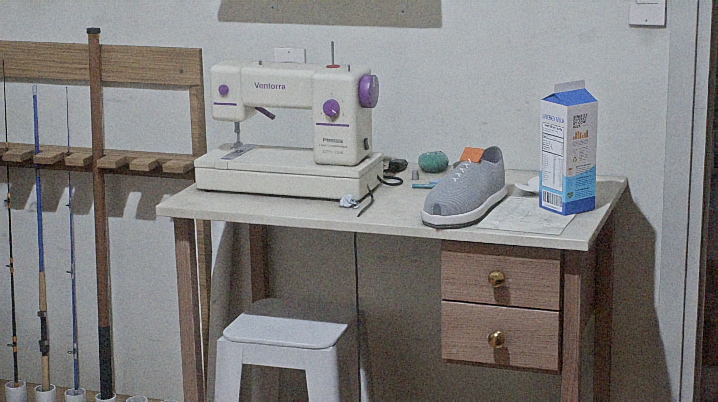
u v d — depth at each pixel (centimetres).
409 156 329.6
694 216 311.4
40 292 358.8
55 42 352.1
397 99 326.8
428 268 335.6
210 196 304.1
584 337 327.3
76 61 349.7
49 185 364.3
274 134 339.4
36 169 352.4
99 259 350.2
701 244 315.3
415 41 321.6
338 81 292.7
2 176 368.3
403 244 336.0
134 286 364.0
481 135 322.4
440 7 317.5
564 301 277.6
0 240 373.9
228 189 305.0
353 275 342.6
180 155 344.5
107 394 357.5
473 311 282.3
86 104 354.2
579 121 280.2
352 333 312.8
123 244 361.7
